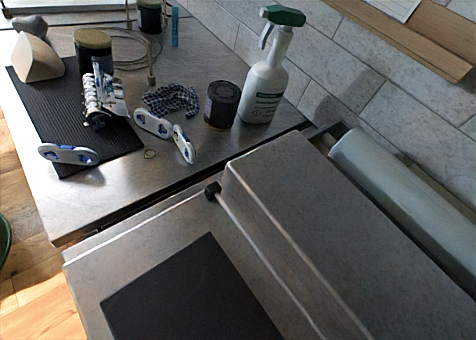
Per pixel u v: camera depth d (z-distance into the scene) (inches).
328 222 12.57
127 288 10.02
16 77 19.48
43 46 20.10
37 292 38.53
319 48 21.85
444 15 14.54
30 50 18.80
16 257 40.66
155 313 9.73
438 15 14.75
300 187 13.56
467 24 13.93
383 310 10.42
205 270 11.21
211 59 28.69
